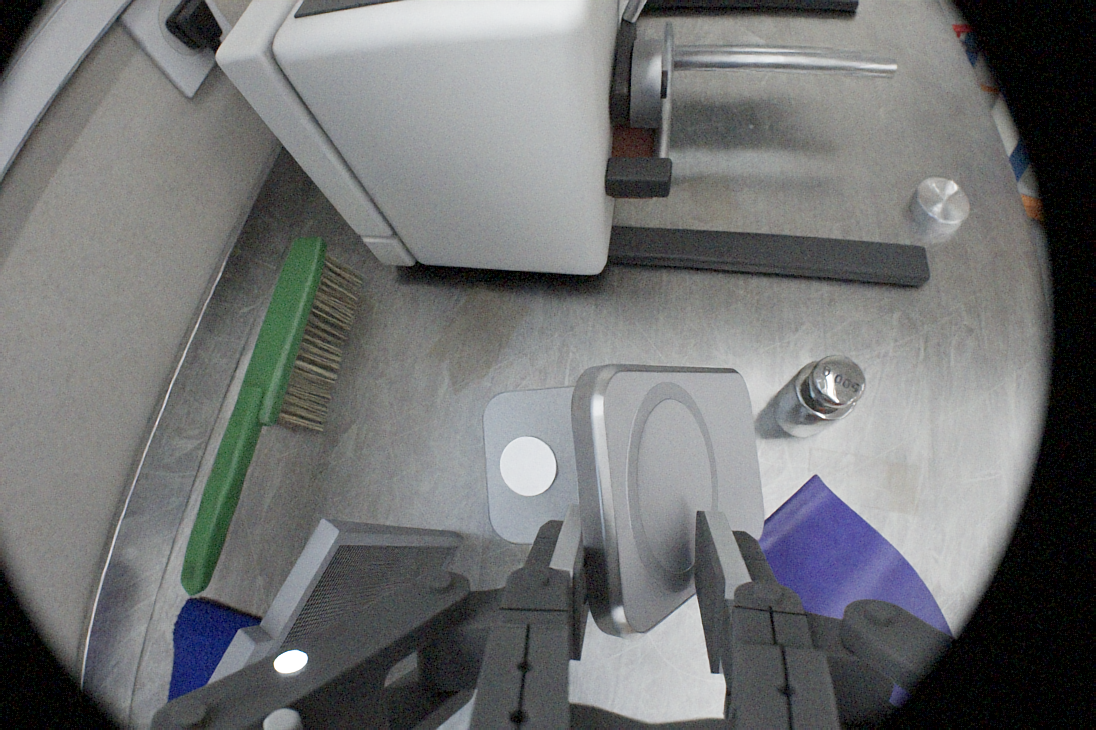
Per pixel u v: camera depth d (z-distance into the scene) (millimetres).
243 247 437
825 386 255
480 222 334
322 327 407
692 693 264
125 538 338
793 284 354
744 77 448
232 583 356
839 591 198
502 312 401
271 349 363
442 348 400
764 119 422
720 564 96
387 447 375
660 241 379
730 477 157
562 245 340
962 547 255
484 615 90
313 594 188
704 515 120
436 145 272
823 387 255
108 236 325
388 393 394
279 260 485
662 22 505
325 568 183
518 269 386
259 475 390
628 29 294
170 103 359
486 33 201
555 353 375
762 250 356
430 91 236
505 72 216
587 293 390
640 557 110
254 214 445
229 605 349
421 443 370
